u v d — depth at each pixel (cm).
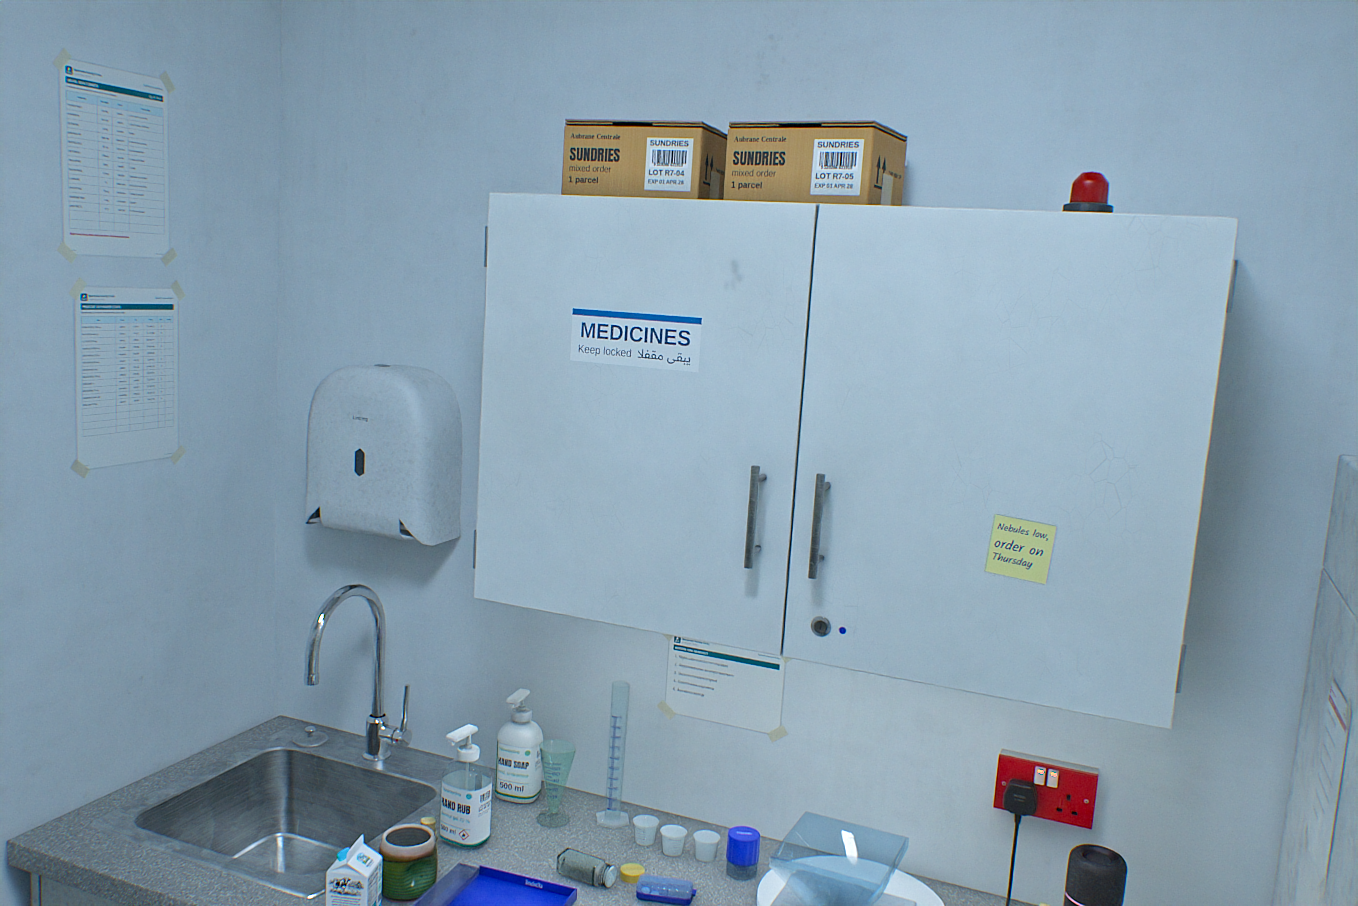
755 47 183.9
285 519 232.3
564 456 169.1
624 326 162.9
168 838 185.1
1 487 176.0
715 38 186.3
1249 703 166.6
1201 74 159.9
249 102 213.8
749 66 184.6
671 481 162.9
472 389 211.6
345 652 230.1
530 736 203.6
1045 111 168.2
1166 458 137.4
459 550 216.8
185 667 215.2
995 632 147.6
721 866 187.6
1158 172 163.4
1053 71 167.2
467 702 220.0
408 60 209.0
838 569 154.8
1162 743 171.9
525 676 214.2
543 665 212.4
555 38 197.2
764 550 158.6
